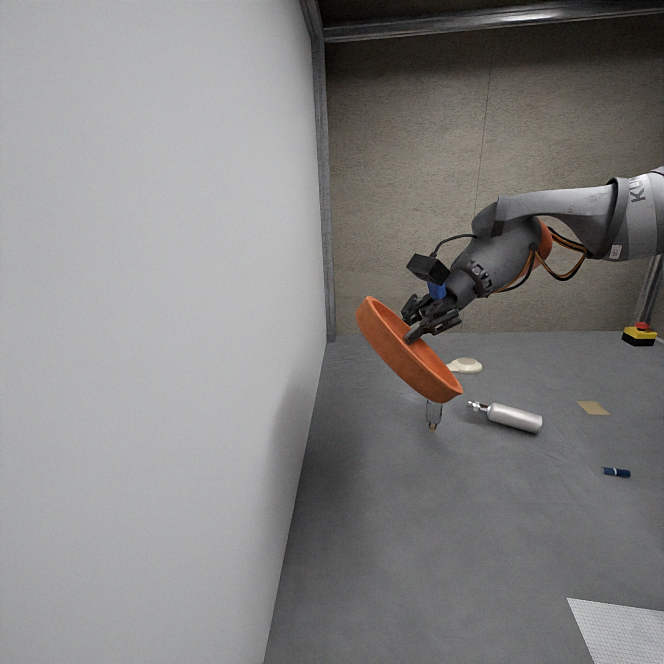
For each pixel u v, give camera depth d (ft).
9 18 0.448
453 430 2.931
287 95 2.281
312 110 3.602
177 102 0.868
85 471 0.560
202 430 0.979
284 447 2.035
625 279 5.420
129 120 0.682
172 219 0.836
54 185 0.511
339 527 2.141
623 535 2.006
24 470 0.459
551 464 2.530
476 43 4.423
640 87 4.469
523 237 2.063
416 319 2.257
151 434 0.739
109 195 0.624
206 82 1.039
